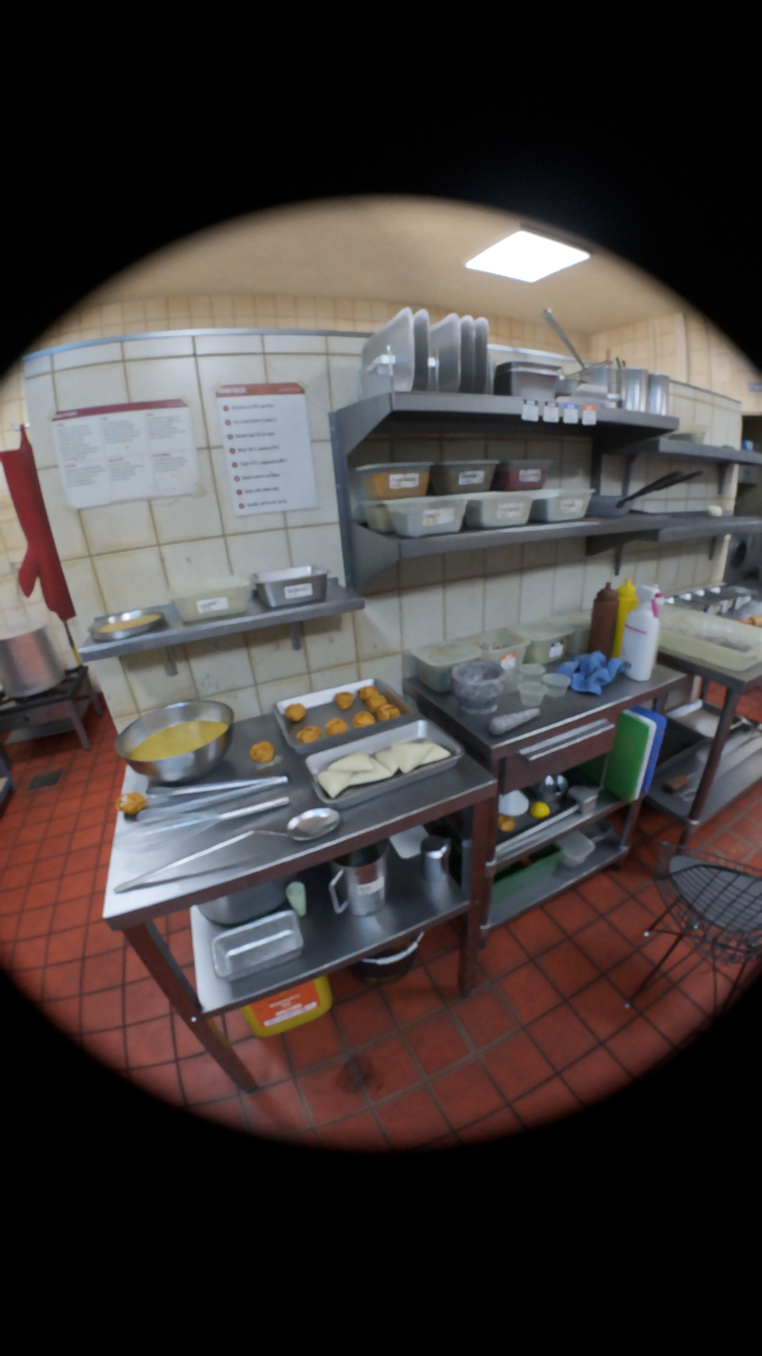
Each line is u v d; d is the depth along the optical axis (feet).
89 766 8.201
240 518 3.273
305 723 3.647
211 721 3.406
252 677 3.772
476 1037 3.547
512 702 3.736
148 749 3.070
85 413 2.580
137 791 2.900
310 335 2.984
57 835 6.337
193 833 2.493
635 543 5.209
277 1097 3.116
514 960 4.227
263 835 2.454
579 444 4.330
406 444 3.597
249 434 3.074
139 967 4.307
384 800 2.670
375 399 2.607
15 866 5.672
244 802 2.740
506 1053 3.378
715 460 5.283
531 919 4.662
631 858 5.285
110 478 2.797
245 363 2.885
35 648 8.031
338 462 3.414
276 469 3.245
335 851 2.404
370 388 3.072
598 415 3.065
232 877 2.178
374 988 4.078
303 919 3.167
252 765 3.125
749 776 5.060
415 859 3.654
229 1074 2.887
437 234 6.643
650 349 10.824
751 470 17.867
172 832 2.506
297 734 3.487
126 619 3.055
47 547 2.852
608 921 4.509
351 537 3.588
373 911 3.157
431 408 2.543
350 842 2.427
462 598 4.403
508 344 11.572
